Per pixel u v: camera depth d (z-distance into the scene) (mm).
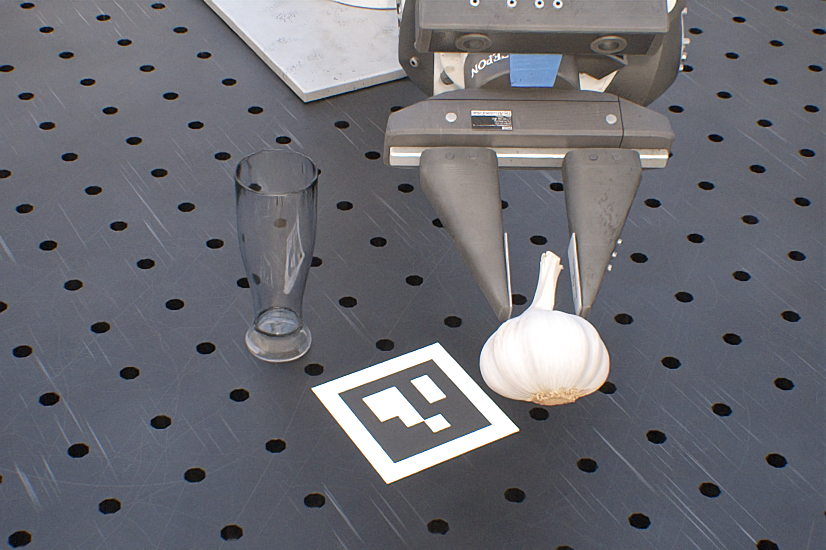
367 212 1042
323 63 1190
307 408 874
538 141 752
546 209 1055
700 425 877
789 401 898
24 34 1230
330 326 937
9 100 1143
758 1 1344
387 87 1186
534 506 817
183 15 1271
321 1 1279
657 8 712
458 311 955
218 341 920
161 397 876
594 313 960
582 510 816
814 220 1059
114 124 1122
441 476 833
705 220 1053
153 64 1199
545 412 884
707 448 861
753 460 855
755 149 1135
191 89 1169
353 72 1180
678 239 1032
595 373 694
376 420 868
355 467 836
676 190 1083
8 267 971
